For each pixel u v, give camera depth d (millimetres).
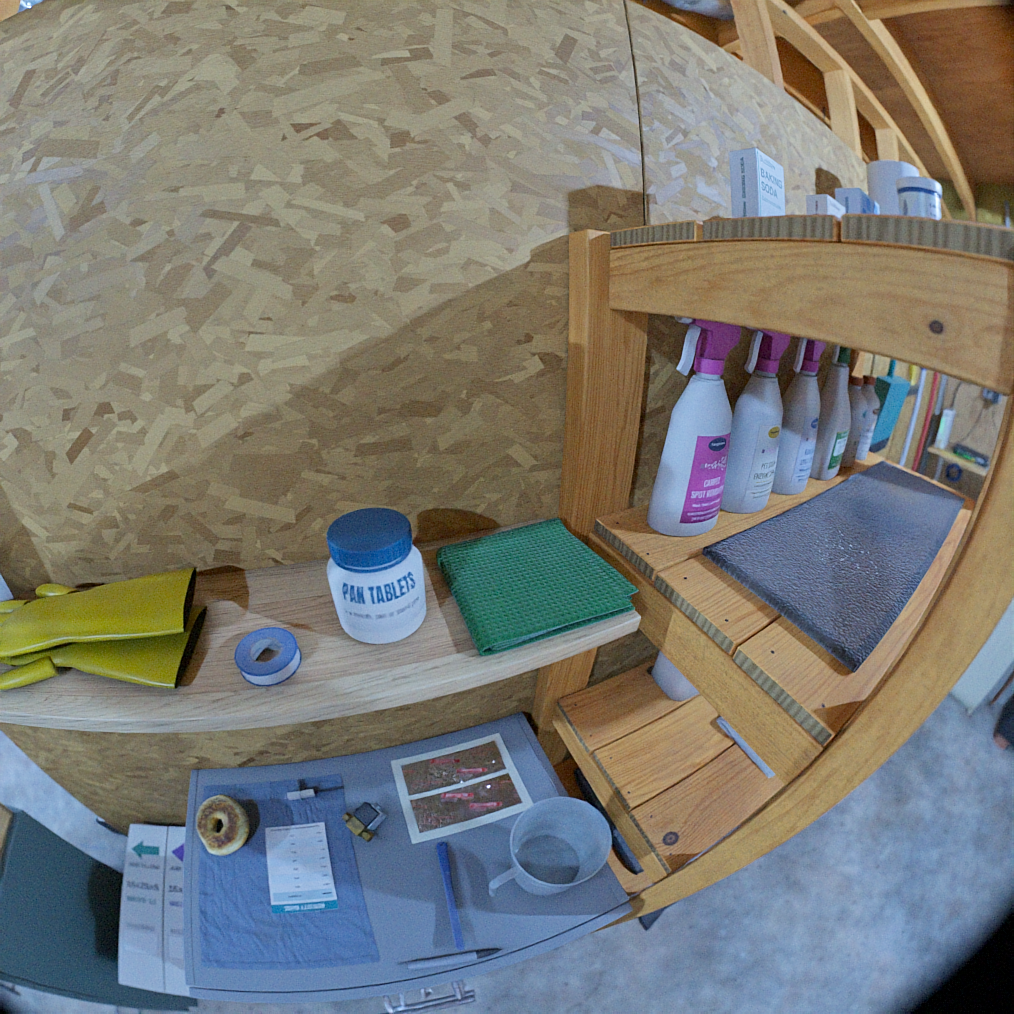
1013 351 69
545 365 440
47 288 246
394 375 394
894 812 591
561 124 342
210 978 176
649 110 357
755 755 440
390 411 406
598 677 719
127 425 323
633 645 714
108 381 302
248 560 413
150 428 332
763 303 221
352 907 333
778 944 392
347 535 308
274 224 308
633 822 406
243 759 530
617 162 374
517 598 356
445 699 598
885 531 361
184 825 574
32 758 394
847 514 409
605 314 395
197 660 285
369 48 261
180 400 335
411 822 473
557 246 394
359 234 335
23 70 132
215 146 260
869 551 331
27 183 195
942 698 91
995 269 68
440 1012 425
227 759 520
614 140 363
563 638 321
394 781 544
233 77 236
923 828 448
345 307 356
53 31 126
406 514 453
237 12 203
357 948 273
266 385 358
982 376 89
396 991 218
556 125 341
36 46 125
